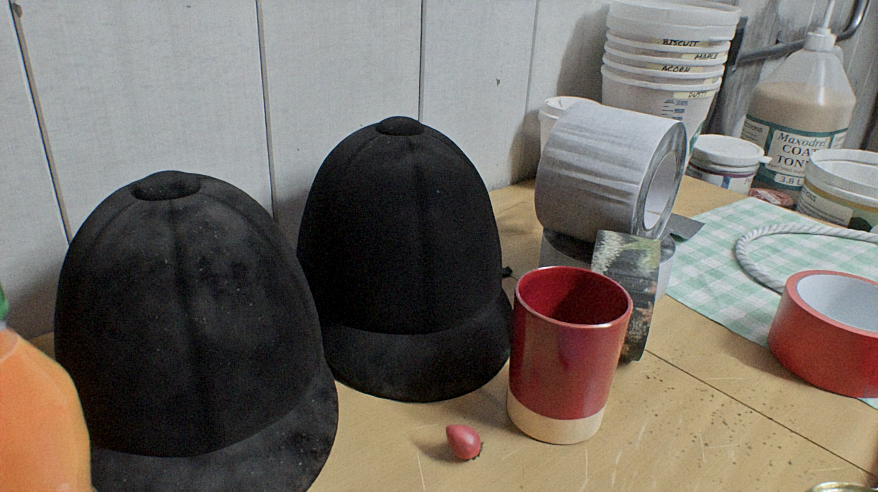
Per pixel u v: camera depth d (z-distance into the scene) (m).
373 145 0.553
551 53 0.894
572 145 0.597
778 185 1.136
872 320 0.587
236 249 0.423
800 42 1.402
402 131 0.564
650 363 0.566
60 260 0.557
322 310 0.561
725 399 0.526
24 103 0.495
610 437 0.482
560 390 0.446
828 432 0.495
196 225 0.416
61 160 0.528
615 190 0.572
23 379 0.261
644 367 0.561
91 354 0.398
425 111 0.777
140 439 0.400
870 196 0.832
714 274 0.715
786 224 0.820
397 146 0.547
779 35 1.369
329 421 0.463
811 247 0.787
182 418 0.395
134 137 0.561
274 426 0.433
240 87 0.609
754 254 0.764
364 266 0.524
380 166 0.533
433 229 0.519
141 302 0.388
